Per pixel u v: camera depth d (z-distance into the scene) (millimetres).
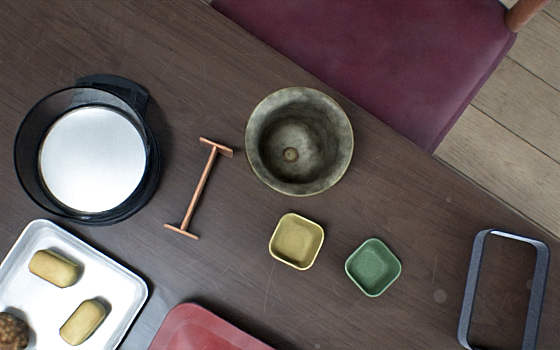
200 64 640
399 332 620
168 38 641
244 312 609
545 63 1484
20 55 626
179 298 606
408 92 943
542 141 1456
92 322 563
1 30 628
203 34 645
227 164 628
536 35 1492
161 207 617
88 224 593
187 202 620
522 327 631
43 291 593
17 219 603
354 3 954
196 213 619
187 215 585
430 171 646
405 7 961
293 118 586
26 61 625
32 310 590
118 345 595
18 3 633
